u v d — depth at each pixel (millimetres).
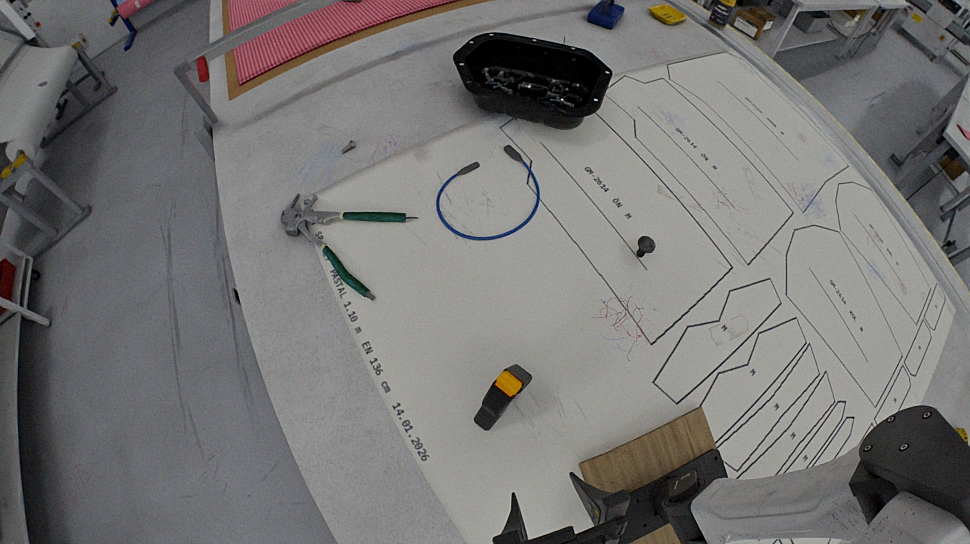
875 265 644
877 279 628
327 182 710
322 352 572
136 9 2590
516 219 672
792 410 520
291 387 547
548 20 973
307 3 641
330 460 503
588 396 547
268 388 544
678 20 1000
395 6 1006
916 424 138
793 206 705
